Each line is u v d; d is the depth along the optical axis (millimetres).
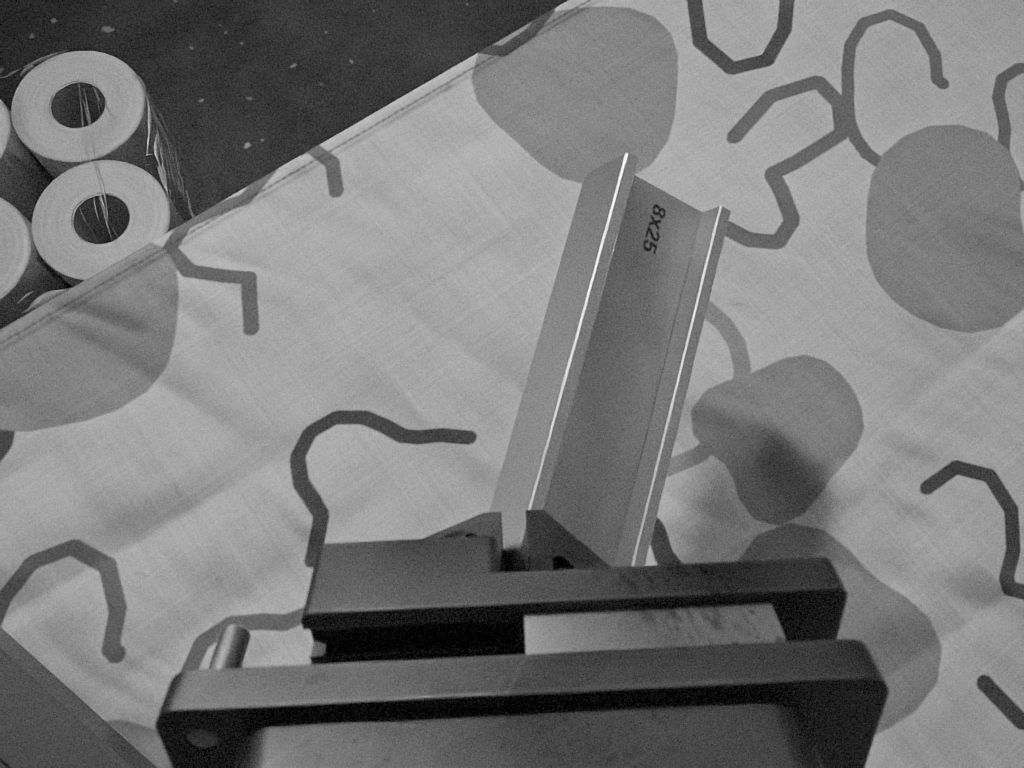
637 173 306
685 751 115
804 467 279
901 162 315
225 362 276
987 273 304
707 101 316
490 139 306
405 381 278
